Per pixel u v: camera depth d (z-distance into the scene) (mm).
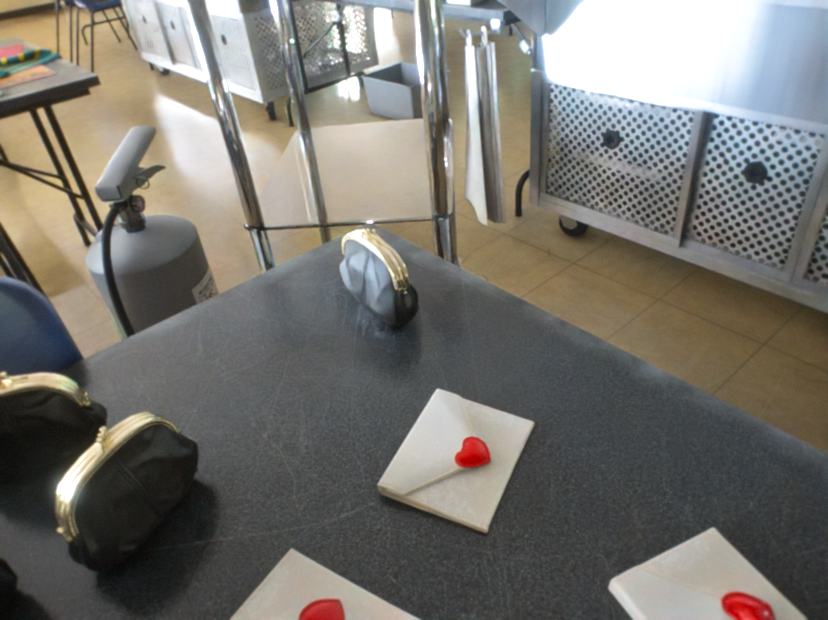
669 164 1715
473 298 642
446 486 448
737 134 1533
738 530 405
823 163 1380
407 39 4655
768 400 1458
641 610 357
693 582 373
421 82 753
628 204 1811
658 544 403
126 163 1069
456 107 3325
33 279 2011
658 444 467
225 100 779
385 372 564
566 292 1882
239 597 402
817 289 1515
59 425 487
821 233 1455
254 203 864
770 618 346
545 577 392
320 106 3573
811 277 1519
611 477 448
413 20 5164
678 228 1712
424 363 568
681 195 1660
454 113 3252
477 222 2287
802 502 416
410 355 579
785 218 1504
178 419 541
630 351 1642
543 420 498
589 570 393
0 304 604
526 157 2710
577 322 1761
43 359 631
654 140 1656
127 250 1070
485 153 1916
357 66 3608
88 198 1982
